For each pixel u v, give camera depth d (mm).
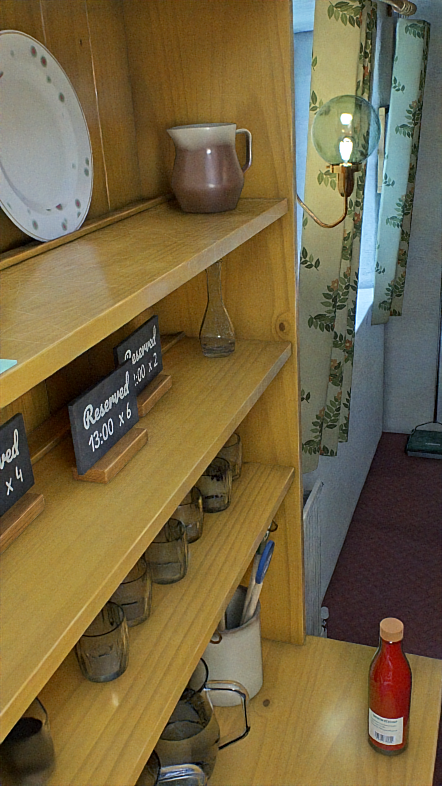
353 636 2650
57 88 849
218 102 1019
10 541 664
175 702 781
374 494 3515
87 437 744
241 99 1007
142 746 715
